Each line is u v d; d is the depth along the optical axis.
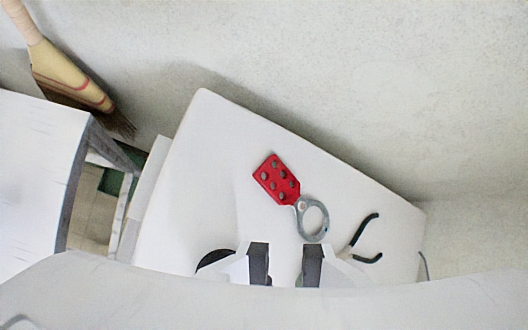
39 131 0.230
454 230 0.376
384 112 0.228
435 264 0.387
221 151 0.215
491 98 0.136
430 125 0.214
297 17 0.148
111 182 0.878
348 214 0.289
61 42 0.226
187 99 0.339
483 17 0.082
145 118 0.483
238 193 0.219
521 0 0.056
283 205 0.232
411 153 0.290
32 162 0.222
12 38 0.212
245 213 0.220
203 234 0.198
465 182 0.304
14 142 0.208
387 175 0.400
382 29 0.132
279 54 0.196
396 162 0.335
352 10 0.127
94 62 0.274
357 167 0.411
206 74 0.259
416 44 0.131
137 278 0.058
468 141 0.207
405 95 0.189
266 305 0.050
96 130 0.317
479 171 0.254
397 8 0.110
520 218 0.252
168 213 0.186
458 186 0.329
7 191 0.198
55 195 0.238
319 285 0.091
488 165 0.229
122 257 0.319
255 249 0.099
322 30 0.154
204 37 0.194
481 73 0.121
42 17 0.170
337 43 0.162
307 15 0.144
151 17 0.175
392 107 0.214
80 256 0.065
